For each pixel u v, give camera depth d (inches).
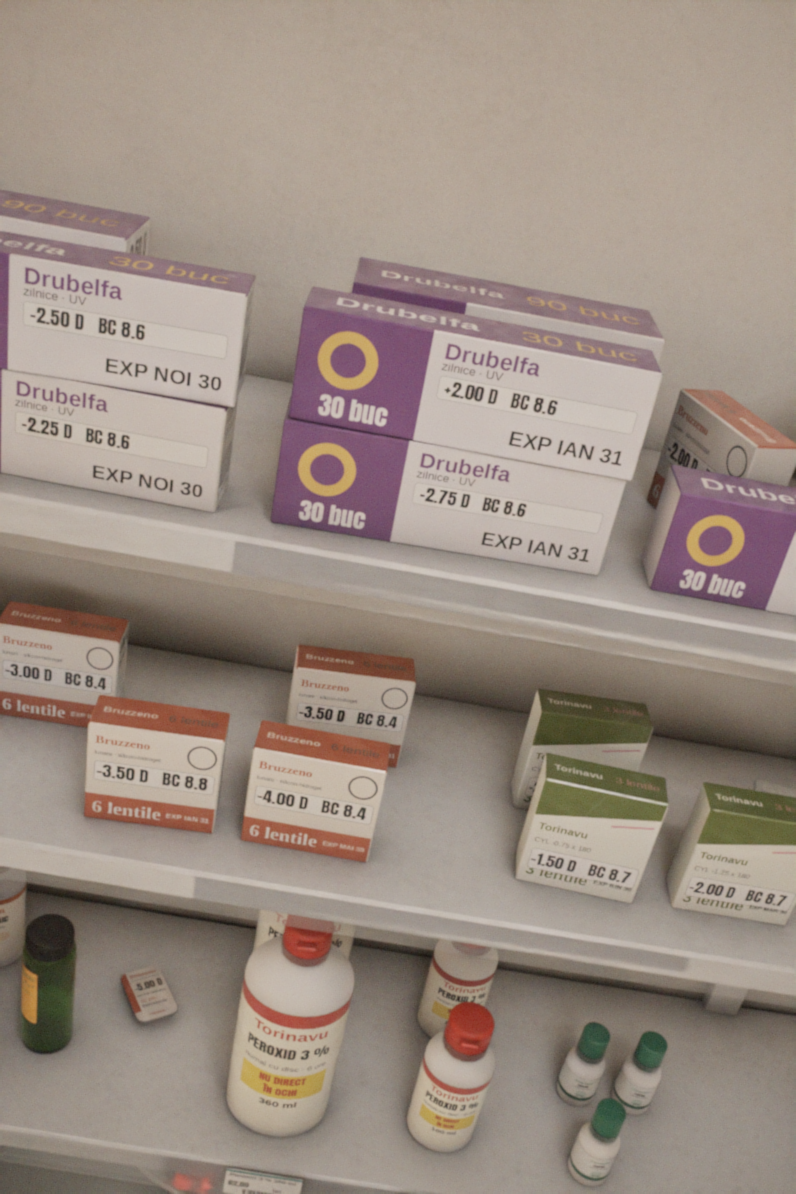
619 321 22.83
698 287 25.68
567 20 23.20
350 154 24.66
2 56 24.01
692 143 24.22
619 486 20.48
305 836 25.05
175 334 19.40
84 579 30.09
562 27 23.26
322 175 24.90
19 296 19.11
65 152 24.91
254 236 25.60
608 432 19.90
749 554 20.81
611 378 19.43
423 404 19.81
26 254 18.91
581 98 23.90
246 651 30.93
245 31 23.58
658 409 27.10
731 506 20.37
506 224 25.22
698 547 20.79
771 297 25.70
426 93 24.00
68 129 24.67
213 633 30.70
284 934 27.46
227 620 30.49
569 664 30.64
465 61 23.66
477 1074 28.86
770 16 22.97
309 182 24.98
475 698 31.31
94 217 22.69
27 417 20.19
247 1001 28.02
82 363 19.67
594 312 23.07
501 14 23.20
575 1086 31.74
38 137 24.78
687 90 23.72
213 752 24.13
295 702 27.20
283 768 24.19
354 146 24.58
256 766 24.21
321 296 19.71
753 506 20.37
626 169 24.54
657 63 23.50
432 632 30.37
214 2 23.34
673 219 24.99
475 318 20.18
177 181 25.10
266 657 30.99
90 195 25.33
